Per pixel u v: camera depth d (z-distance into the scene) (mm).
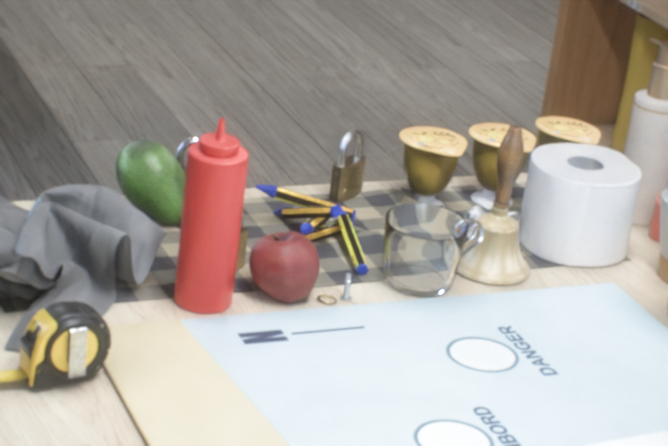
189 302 1615
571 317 1686
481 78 4687
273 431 1426
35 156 3838
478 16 5230
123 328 1562
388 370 1545
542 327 1659
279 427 1433
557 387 1551
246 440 1408
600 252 1807
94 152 3896
